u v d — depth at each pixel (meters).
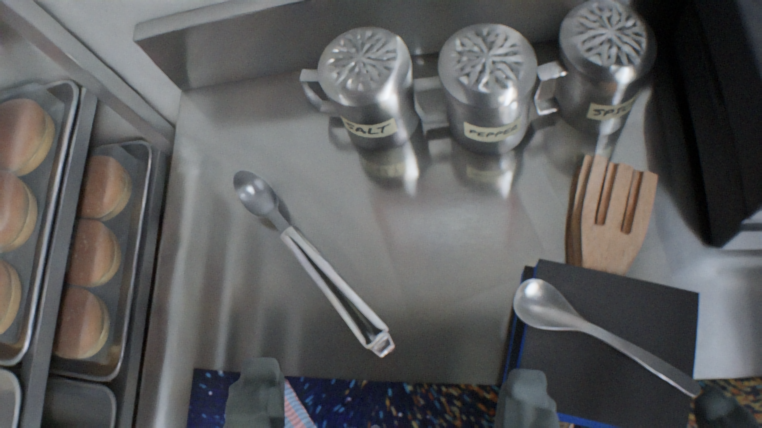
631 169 0.324
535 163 0.387
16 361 0.523
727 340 0.268
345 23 0.447
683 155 0.321
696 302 0.255
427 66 0.461
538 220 0.374
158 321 0.519
